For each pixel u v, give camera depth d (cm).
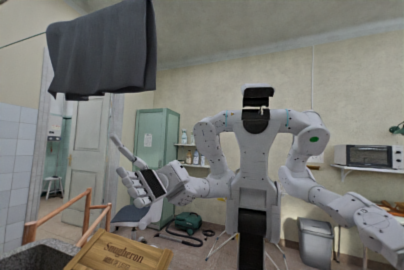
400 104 187.5
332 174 204.6
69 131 406.0
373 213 44.7
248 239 67.3
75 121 263.8
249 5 180.8
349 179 198.4
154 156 252.6
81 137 257.3
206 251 198.7
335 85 210.4
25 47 148.1
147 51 49.3
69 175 259.1
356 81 203.1
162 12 195.3
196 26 214.4
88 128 253.6
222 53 268.9
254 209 67.2
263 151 65.0
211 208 258.6
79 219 244.6
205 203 262.9
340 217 50.7
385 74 194.1
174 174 43.2
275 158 229.8
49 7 163.9
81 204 246.4
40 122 156.6
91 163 245.1
